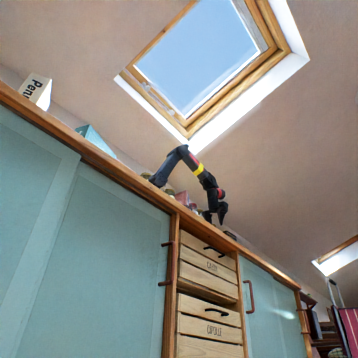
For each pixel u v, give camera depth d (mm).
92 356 622
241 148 2026
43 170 670
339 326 1765
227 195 2329
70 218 708
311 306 3721
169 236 1021
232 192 2321
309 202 2731
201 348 894
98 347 641
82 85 1444
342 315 1760
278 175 2335
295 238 3138
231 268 1267
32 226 598
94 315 662
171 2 1304
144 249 887
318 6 1498
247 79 1943
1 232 543
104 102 1535
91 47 1340
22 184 614
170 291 884
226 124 1894
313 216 2927
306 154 2256
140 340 743
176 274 924
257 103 1806
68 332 599
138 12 1296
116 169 855
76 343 604
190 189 2165
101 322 670
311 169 2401
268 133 2000
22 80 1344
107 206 826
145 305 803
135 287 798
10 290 520
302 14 1503
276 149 2128
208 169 2076
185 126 2102
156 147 1823
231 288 1198
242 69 1936
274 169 2272
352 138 2278
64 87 1427
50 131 726
